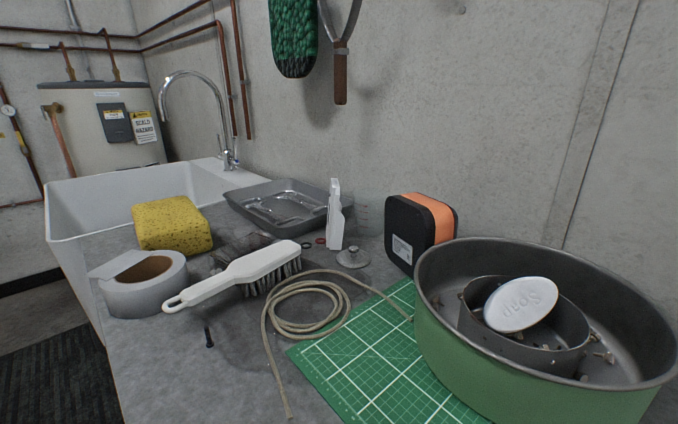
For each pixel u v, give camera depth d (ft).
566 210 1.533
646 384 0.767
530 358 1.009
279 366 1.175
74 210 3.714
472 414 0.988
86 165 5.244
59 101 4.847
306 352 1.224
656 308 1.039
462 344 0.943
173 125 6.248
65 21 5.636
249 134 3.716
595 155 1.400
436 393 1.056
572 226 1.541
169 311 1.273
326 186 2.971
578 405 0.814
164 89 3.146
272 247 1.722
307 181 3.190
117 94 5.098
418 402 1.027
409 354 1.209
